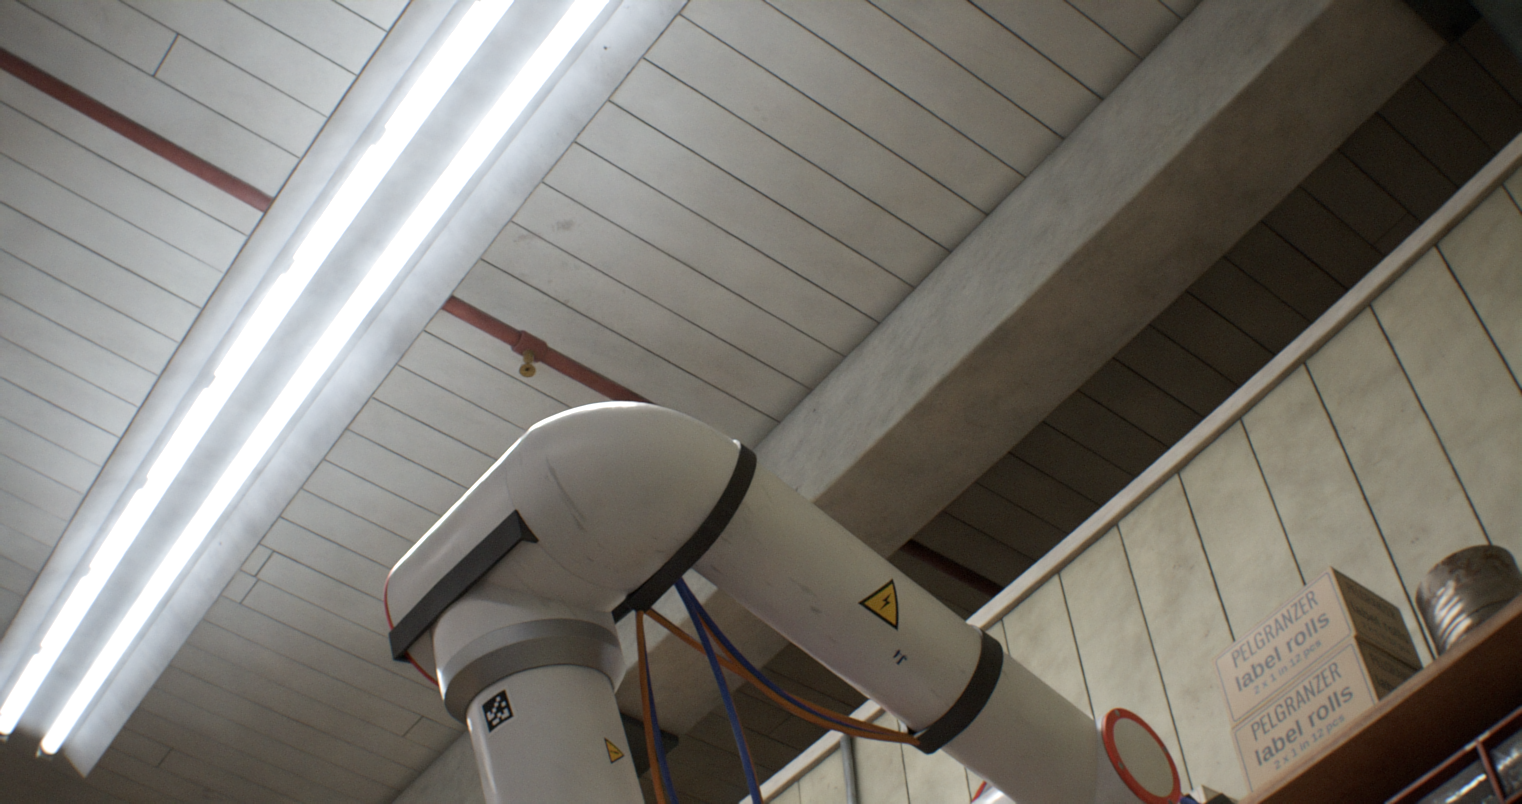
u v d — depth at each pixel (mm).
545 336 3359
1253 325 3440
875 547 3366
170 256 3178
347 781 4286
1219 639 2280
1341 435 2264
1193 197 2854
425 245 2608
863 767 2834
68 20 2829
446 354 3373
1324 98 2733
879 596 995
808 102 3043
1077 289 2971
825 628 989
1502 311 2104
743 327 3371
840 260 3277
